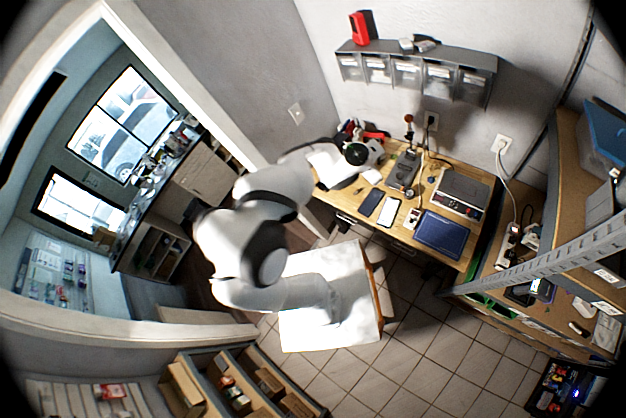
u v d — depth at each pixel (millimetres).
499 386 826
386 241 1750
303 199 431
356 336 753
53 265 1670
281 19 717
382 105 1017
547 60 309
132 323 797
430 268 1201
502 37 373
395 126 1092
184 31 487
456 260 764
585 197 253
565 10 155
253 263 293
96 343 541
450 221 848
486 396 834
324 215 1751
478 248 1049
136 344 728
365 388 1231
